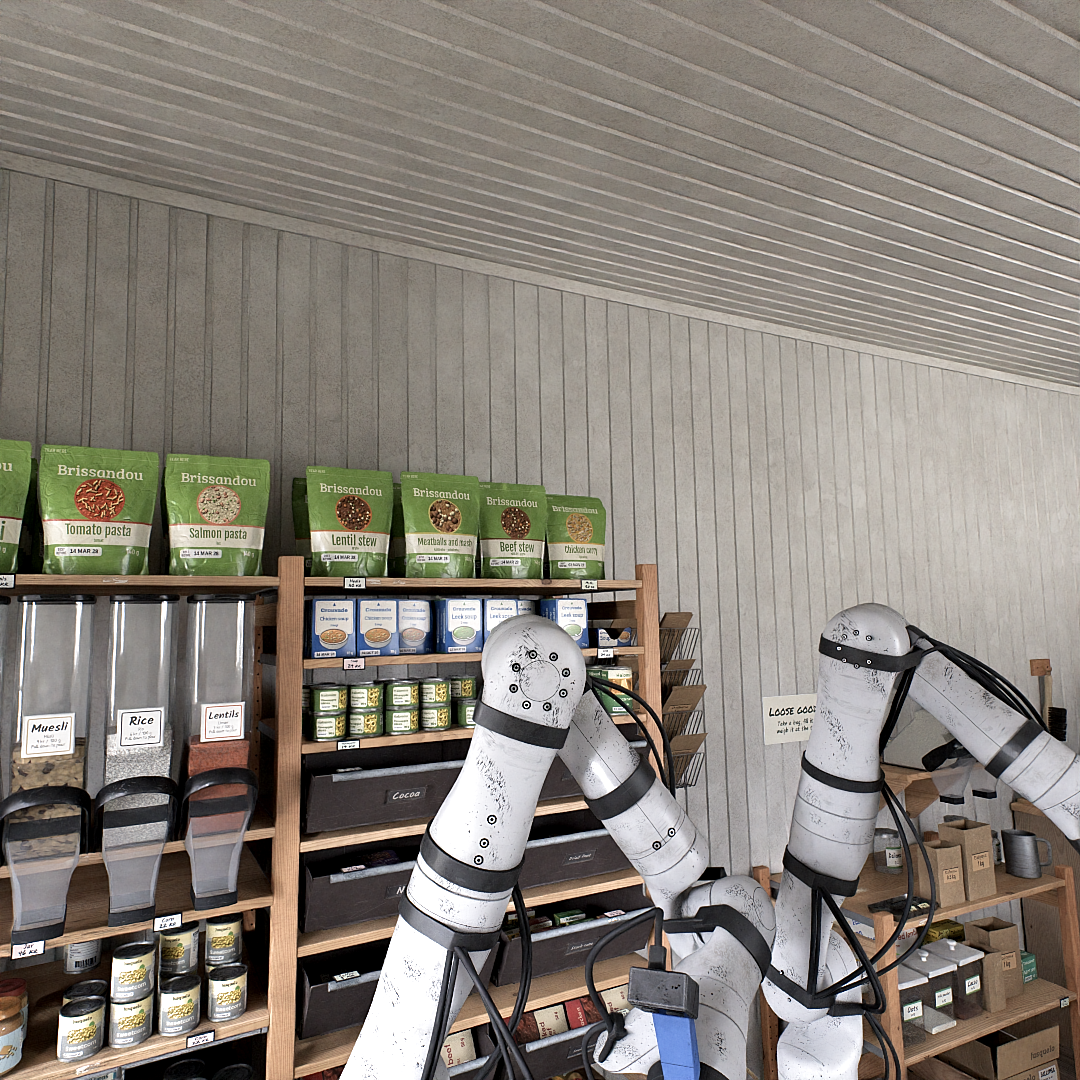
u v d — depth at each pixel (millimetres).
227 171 1832
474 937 680
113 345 1887
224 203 2028
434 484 1737
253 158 1746
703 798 2574
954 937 2688
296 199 1984
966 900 2406
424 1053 680
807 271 2280
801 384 2981
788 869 956
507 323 2402
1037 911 3211
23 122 1661
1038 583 3565
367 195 1915
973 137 1457
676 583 2619
